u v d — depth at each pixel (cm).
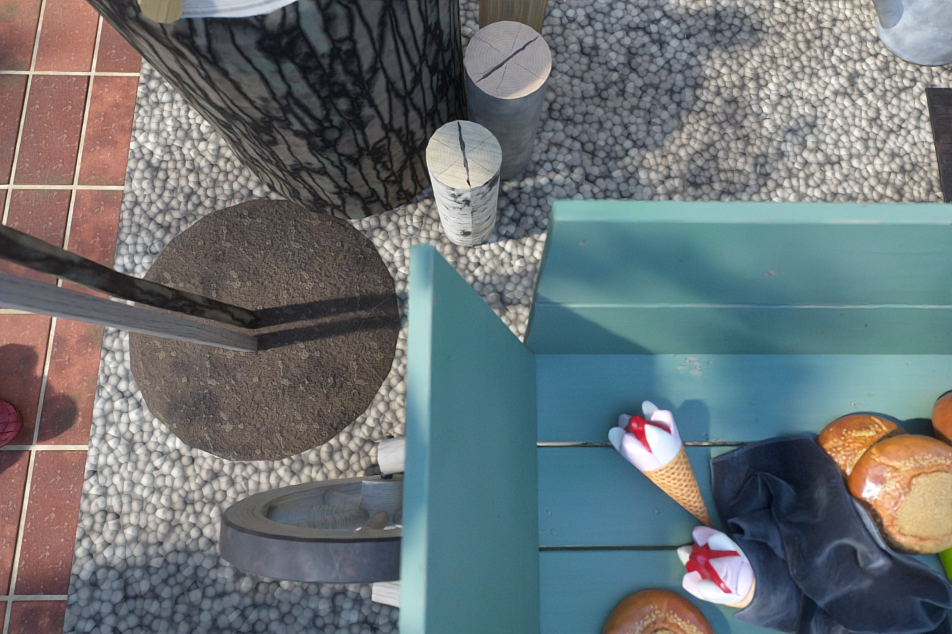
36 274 87.0
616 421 51.3
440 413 31.7
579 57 97.4
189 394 80.6
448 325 33.5
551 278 37.2
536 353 51.7
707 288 38.8
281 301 82.3
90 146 91.4
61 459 81.8
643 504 49.9
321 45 50.4
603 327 45.6
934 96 97.5
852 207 31.5
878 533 42.5
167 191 90.3
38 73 94.0
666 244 33.1
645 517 49.7
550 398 51.5
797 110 96.7
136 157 91.3
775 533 47.1
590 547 50.0
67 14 96.0
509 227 90.9
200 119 92.9
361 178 78.6
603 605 48.1
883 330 46.8
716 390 52.1
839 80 98.1
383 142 71.6
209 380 80.6
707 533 47.1
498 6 78.6
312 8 46.7
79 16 96.0
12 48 94.5
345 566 44.9
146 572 79.1
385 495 61.1
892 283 38.3
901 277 37.5
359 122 64.5
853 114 96.9
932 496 43.1
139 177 90.6
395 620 78.9
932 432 51.9
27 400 83.2
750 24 99.8
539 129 94.5
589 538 49.2
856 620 44.7
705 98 96.6
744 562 44.7
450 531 31.8
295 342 81.5
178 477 81.7
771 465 50.6
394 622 78.8
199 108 67.9
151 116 92.8
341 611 78.9
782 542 48.0
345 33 50.4
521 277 89.3
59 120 92.1
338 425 83.1
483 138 65.6
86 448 82.5
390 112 66.5
